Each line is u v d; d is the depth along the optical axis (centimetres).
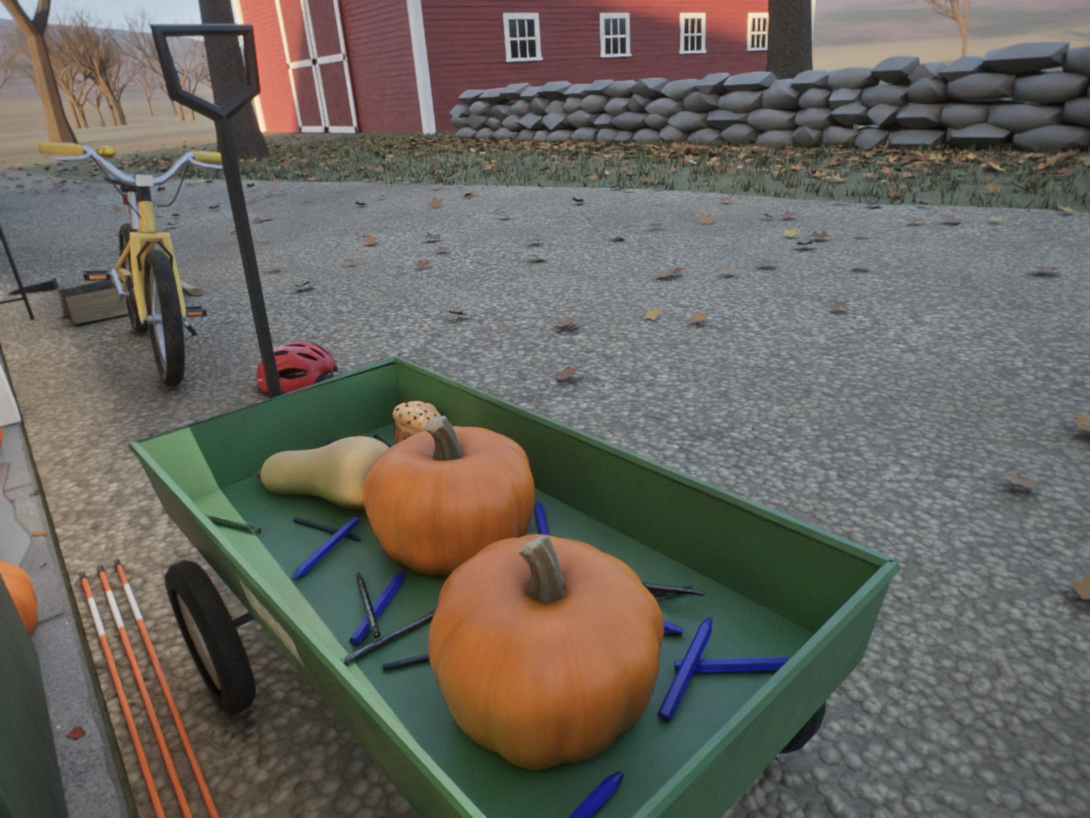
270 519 100.0
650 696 61.0
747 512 76.2
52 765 83.8
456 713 58.8
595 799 56.6
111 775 92.0
